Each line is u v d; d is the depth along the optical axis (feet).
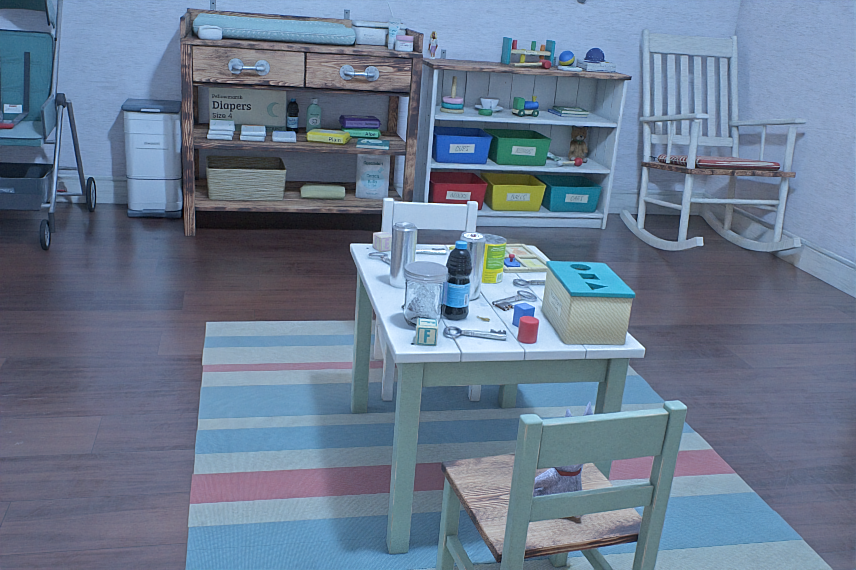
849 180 12.232
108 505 6.132
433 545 5.963
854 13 12.130
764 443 7.770
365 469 6.825
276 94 13.156
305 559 5.715
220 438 7.106
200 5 13.047
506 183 14.922
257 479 6.573
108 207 13.526
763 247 13.563
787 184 13.080
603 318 5.524
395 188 14.702
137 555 5.639
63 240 11.780
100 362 8.299
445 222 8.408
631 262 12.861
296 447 7.063
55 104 11.914
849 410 8.564
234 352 8.729
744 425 8.078
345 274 11.331
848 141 12.251
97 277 10.511
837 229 12.477
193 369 8.309
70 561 5.532
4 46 11.808
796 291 12.129
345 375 8.417
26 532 5.776
